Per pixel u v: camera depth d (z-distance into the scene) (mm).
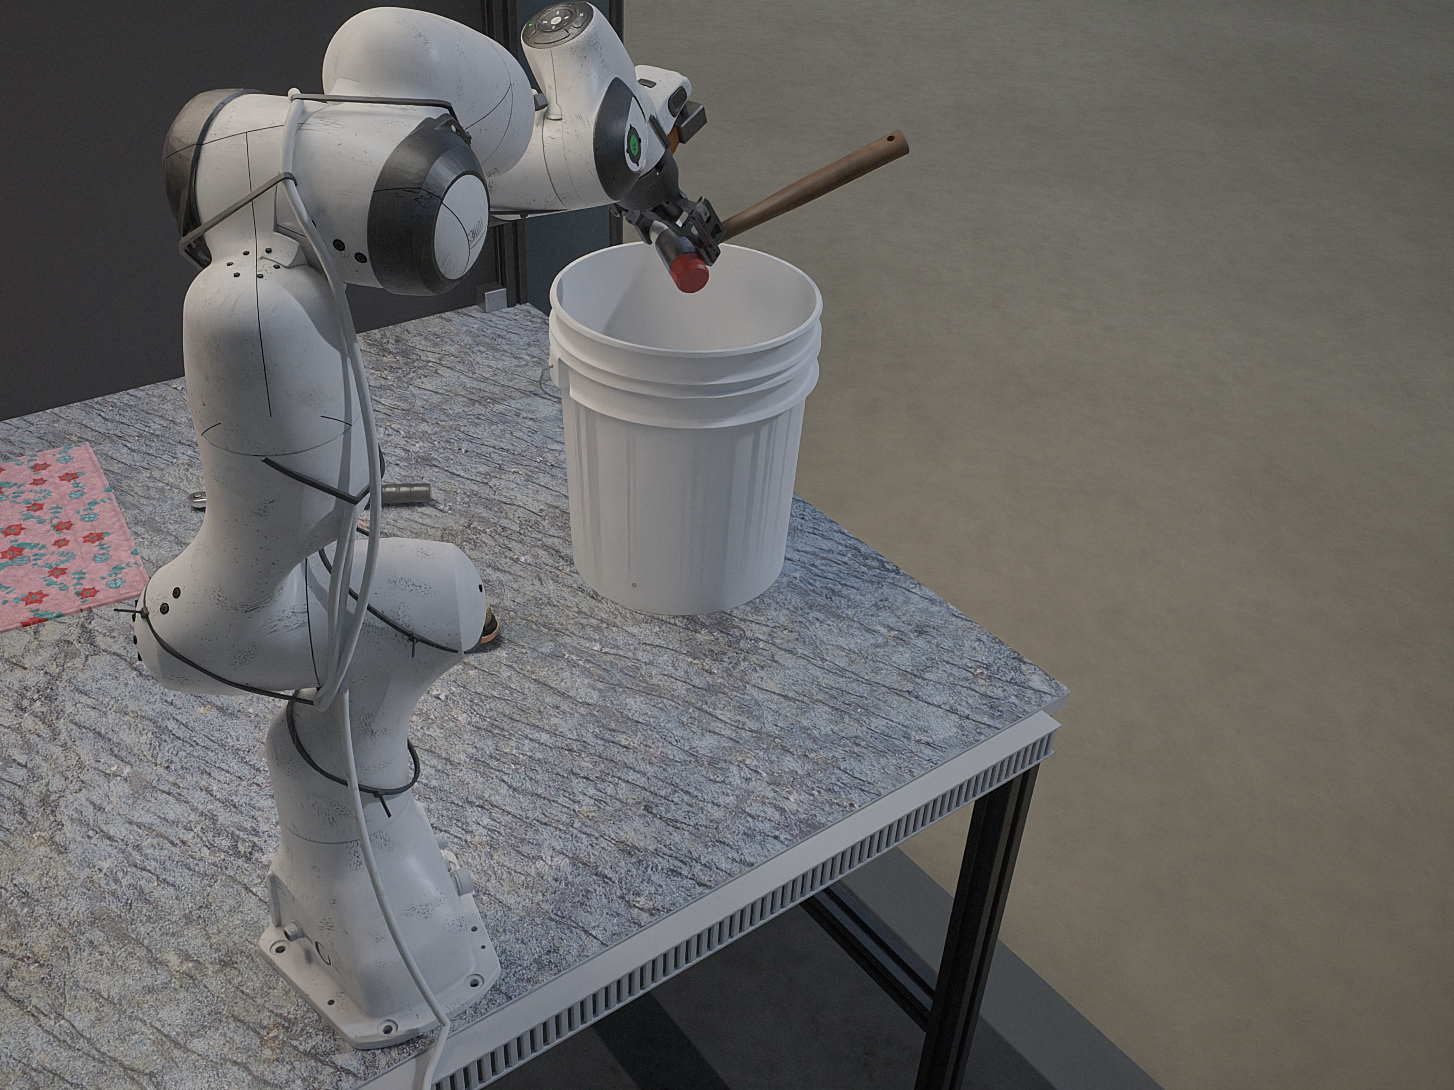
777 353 1440
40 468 1793
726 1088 2015
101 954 1173
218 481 899
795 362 1461
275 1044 1109
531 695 1477
